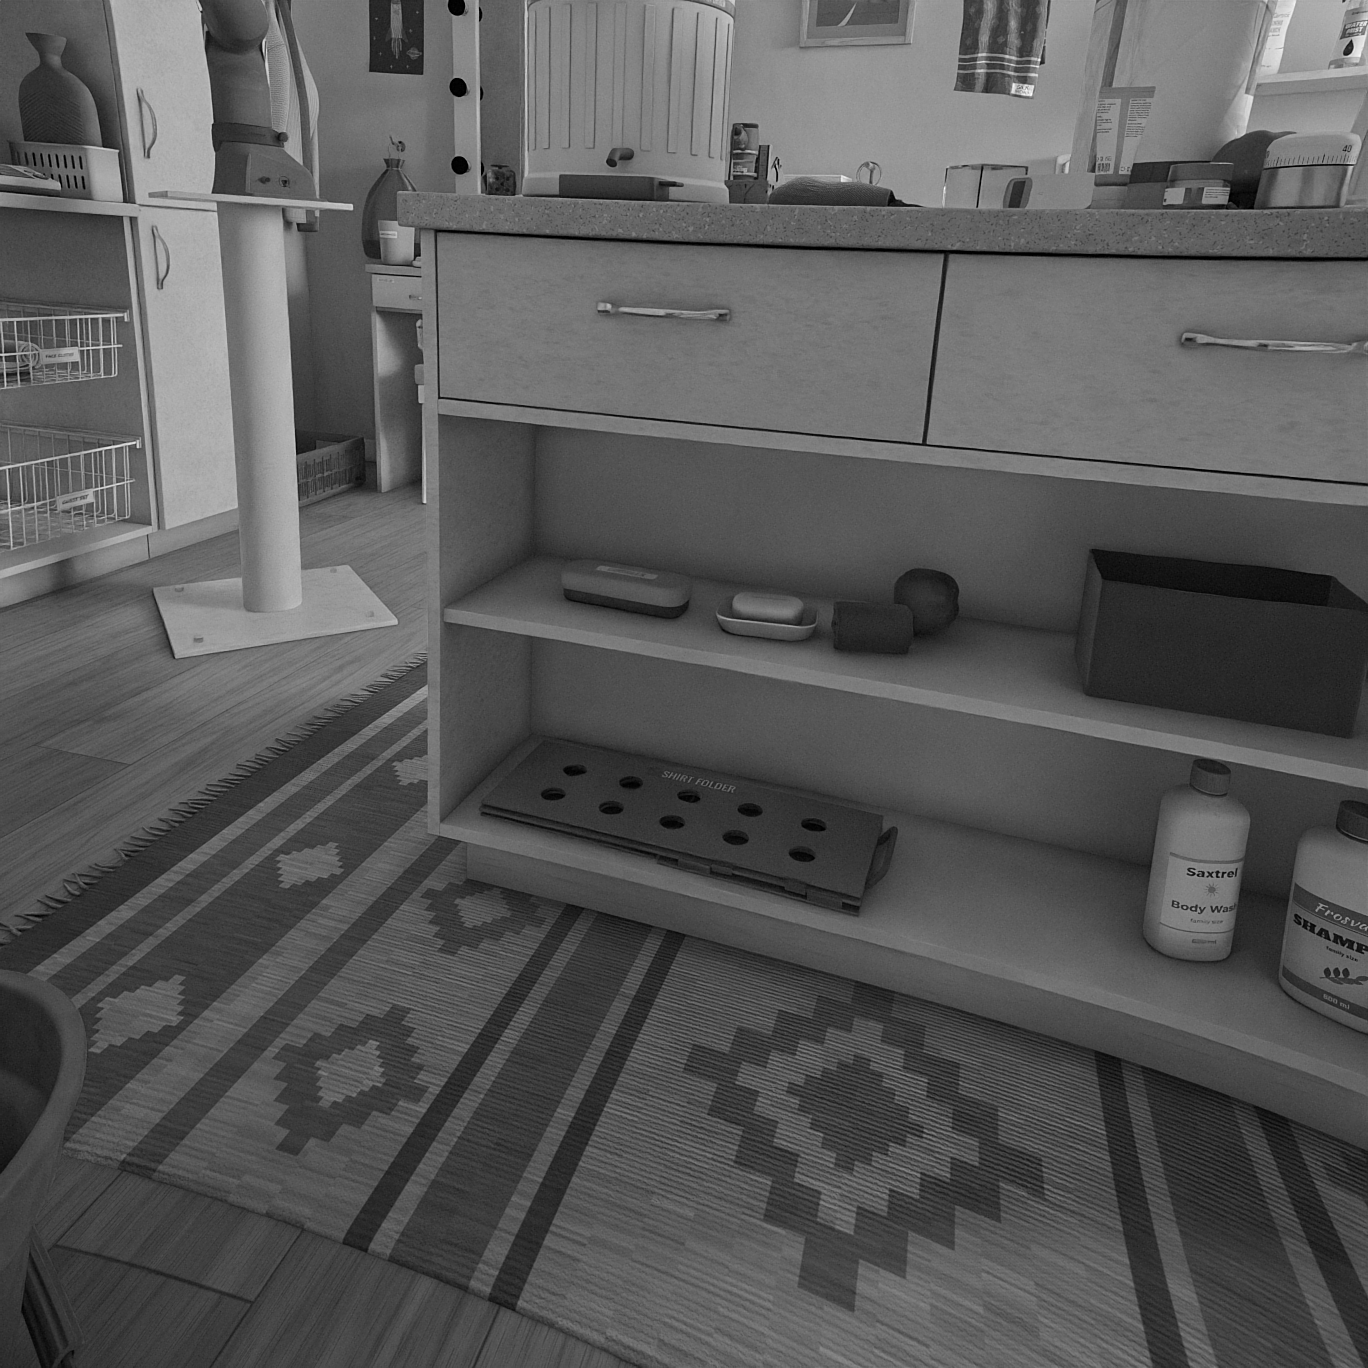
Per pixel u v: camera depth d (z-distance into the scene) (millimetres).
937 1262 957
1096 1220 1011
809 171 3275
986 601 1346
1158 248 943
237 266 2182
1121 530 1276
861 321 1054
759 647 1218
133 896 1389
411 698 1977
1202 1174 1071
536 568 1475
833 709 1447
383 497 3479
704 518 1447
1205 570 1191
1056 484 1288
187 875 1432
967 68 2814
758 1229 969
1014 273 1000
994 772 1393
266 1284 928
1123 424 998
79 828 1545
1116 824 1356
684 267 1101
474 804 1415
